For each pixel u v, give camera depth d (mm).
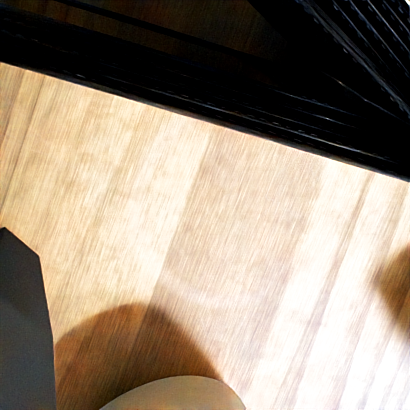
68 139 269
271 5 225
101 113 268
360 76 202
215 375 297
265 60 269
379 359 306
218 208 282
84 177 273
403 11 184
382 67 216
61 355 287
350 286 297
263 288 292
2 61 172
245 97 202
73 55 183
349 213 290
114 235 279
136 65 195
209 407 267
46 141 268
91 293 283
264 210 285
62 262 279
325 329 299
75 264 280
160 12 263
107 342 288
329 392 306
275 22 253
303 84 239
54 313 283
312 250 291
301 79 250
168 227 281
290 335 298
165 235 282
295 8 194
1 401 164
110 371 291
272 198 284
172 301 288
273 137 185
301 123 194
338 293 297
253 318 294
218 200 282
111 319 286
